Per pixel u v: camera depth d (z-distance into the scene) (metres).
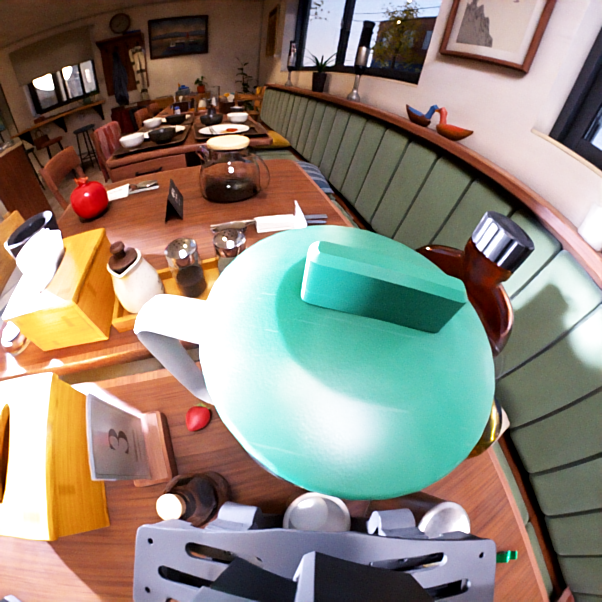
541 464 0.351
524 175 0.411
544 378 0.374
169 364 0.121
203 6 1.372
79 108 1.598
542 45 0.185
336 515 0.144
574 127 0.287
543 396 0.374
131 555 0.118
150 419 0.184
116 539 0.123
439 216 0.613
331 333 0.055
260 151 1.482
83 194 0.335
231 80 2.396
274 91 1.718
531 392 0.403
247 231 0.398
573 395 0.305
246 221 0.411
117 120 2.140
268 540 0.063
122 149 0.697
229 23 1.681
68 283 0.189
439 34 0.402
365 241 0.082
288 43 1.486
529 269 0.399
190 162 0.927
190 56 1.909
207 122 0.867
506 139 0.415
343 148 0.972
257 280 0.064
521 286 0.430
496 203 0.444
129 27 1.234
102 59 1.398
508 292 0.458
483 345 0.062
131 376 0.224
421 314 0.053
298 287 0.063
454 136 0.510
